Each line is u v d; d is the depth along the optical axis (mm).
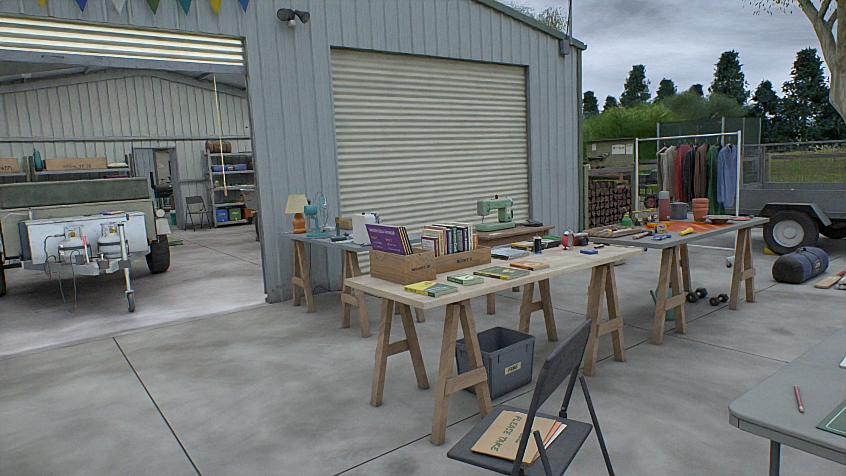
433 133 6913
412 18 6425
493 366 3096
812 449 1224
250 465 2572
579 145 8531
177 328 4909
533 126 7854
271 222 5586
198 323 5038
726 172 6294
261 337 4526
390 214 6607
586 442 2631
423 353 3962
